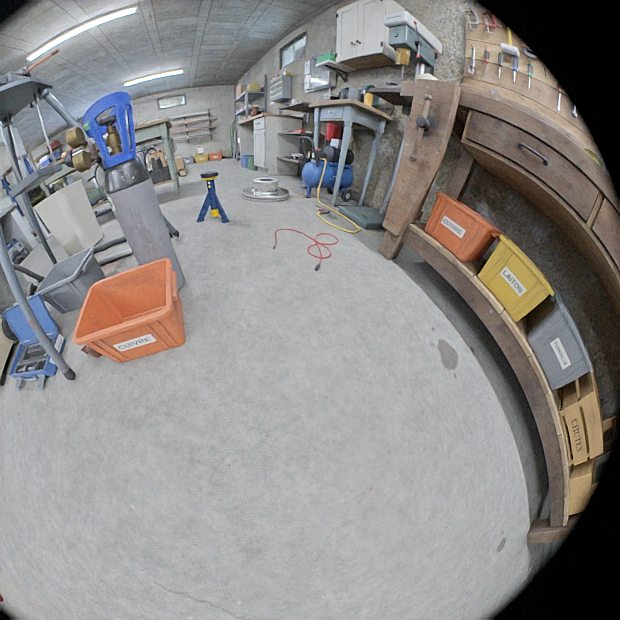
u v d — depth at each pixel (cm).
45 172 25.4
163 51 77.3
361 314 57.1
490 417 26.0
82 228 86.3
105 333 33.4
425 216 85.4
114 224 126.4
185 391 43.1
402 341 49.5
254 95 193.1
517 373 21.1
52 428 31.4
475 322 51.8
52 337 48.5
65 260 59.7
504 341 27.7
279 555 18.6
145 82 154.2
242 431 37.1
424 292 64.1
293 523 23.5
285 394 42.4
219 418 39.0
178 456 33.0
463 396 34.1
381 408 37.7
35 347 45.9
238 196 139.7
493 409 27.1
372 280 68.3
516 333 22.5
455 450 25.1
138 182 33.5
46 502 16.0
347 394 41.1
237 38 76.1
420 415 34.4
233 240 88.1
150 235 45.0
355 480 27.9
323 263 74.9
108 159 26.3
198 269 73.8
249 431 37.1
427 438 30.0
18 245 114.7
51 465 24.2
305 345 50.7
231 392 43.0
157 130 103.2
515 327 23.1
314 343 51.0
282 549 19.6
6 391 33.8
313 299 61.7
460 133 23.8
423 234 55.2
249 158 233.5
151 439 34.9
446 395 35.9
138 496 25.7
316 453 33.1
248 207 119.7
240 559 18.1
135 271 47.7
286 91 136.5
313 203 128.2
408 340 49.5
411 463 27.2
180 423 37.9
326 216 110.6
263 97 196.6
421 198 47.3
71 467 26.0
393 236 70.1
